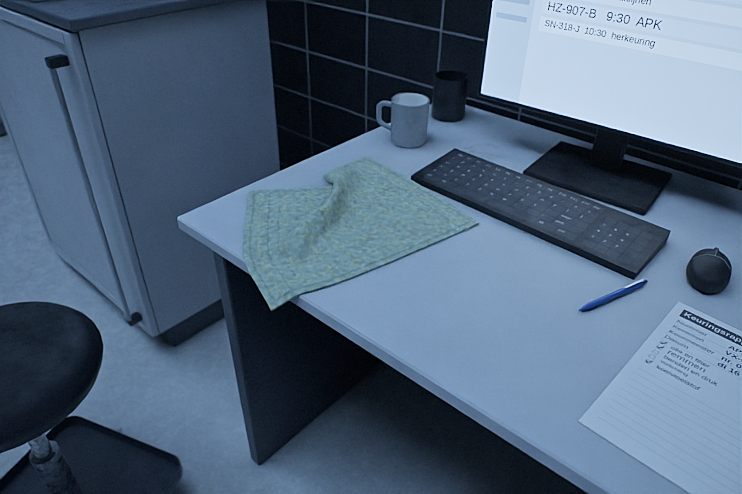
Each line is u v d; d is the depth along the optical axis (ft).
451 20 4.494
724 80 2.842
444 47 4.648
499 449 4.736
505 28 3.450
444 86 4.181
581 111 3.388
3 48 4.712
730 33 2.734
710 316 2.532
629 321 2.496
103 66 3.944
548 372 2.239
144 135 4.403
